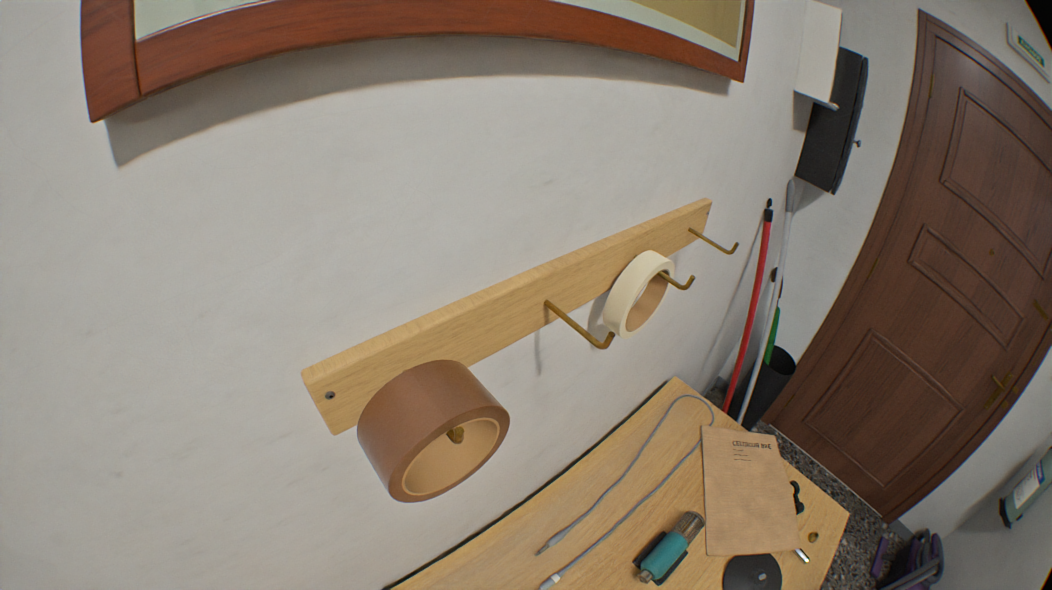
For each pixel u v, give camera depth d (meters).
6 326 0.059
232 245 0.146
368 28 0.116
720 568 0.483
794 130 0.681
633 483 0.637
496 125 0.207
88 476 0.116
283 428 0.219
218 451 0.189
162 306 0.131
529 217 0.267
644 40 0.209
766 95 0.456
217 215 0.134
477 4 0.135
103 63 0.053
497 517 0.615
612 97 0.252
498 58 0.181
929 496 0.806
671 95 0.297
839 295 1.167
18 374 0.068
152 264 0.120
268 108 0.125
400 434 0.208
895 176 0.790
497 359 0.337
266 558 0.271
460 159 0.205
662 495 0.613
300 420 0.226
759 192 0.663
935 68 0.437
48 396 0.088
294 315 0.188
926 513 0.807
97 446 0.120
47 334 0.083
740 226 0.668
